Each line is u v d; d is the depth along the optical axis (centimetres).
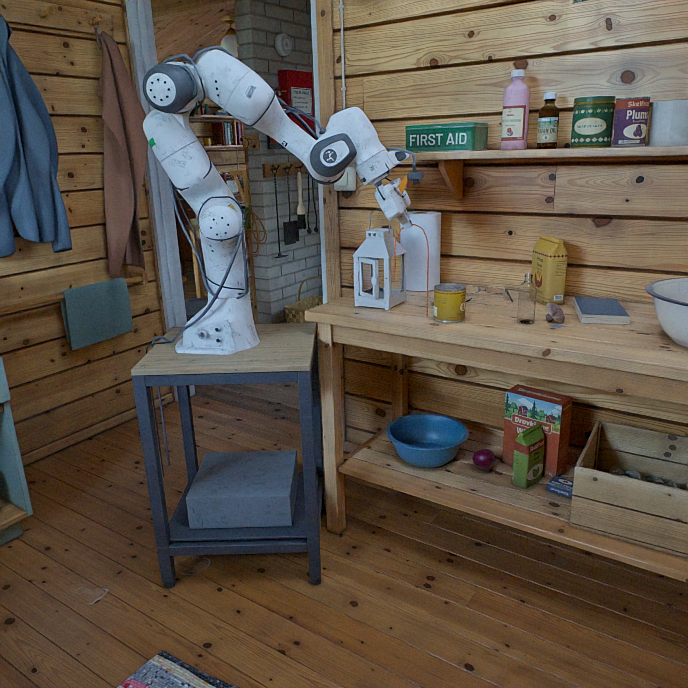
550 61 163.6
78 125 237.8
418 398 217.2
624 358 125.4
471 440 197.0
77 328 239.9
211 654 147.0
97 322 247.3
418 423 196.5
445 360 153.1
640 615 154.5
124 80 235.4
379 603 161.4
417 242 184.1
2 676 142.5
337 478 185.0
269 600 163.8
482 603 160.3
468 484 171.6
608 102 148.6
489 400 201.4
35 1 215.9
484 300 175.3
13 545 190.6
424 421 196.5
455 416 210.5
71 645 150.8
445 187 190.0
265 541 166.5
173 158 146.2
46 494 218.8
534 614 156.0
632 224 163.1
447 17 175.7
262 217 372.8
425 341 154.9
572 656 142.9
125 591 168.9
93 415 262.8
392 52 187.8
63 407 250.4
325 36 197.9
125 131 239.6
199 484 173.8
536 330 145.9
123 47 248.7
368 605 160.9
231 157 644.8
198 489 171.2
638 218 162.7
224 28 493.2
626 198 162.2
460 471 178.6
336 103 203.6
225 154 637.2
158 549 165.4
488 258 189.9
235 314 159.3
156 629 155.0
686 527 136.7
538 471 170.8
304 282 414.5
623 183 161.6
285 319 403.3
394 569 174.2
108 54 231.4
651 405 172.9
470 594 163.6
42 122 213.9
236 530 169.2
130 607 162.9
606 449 170.8
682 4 144.3
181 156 146.1
